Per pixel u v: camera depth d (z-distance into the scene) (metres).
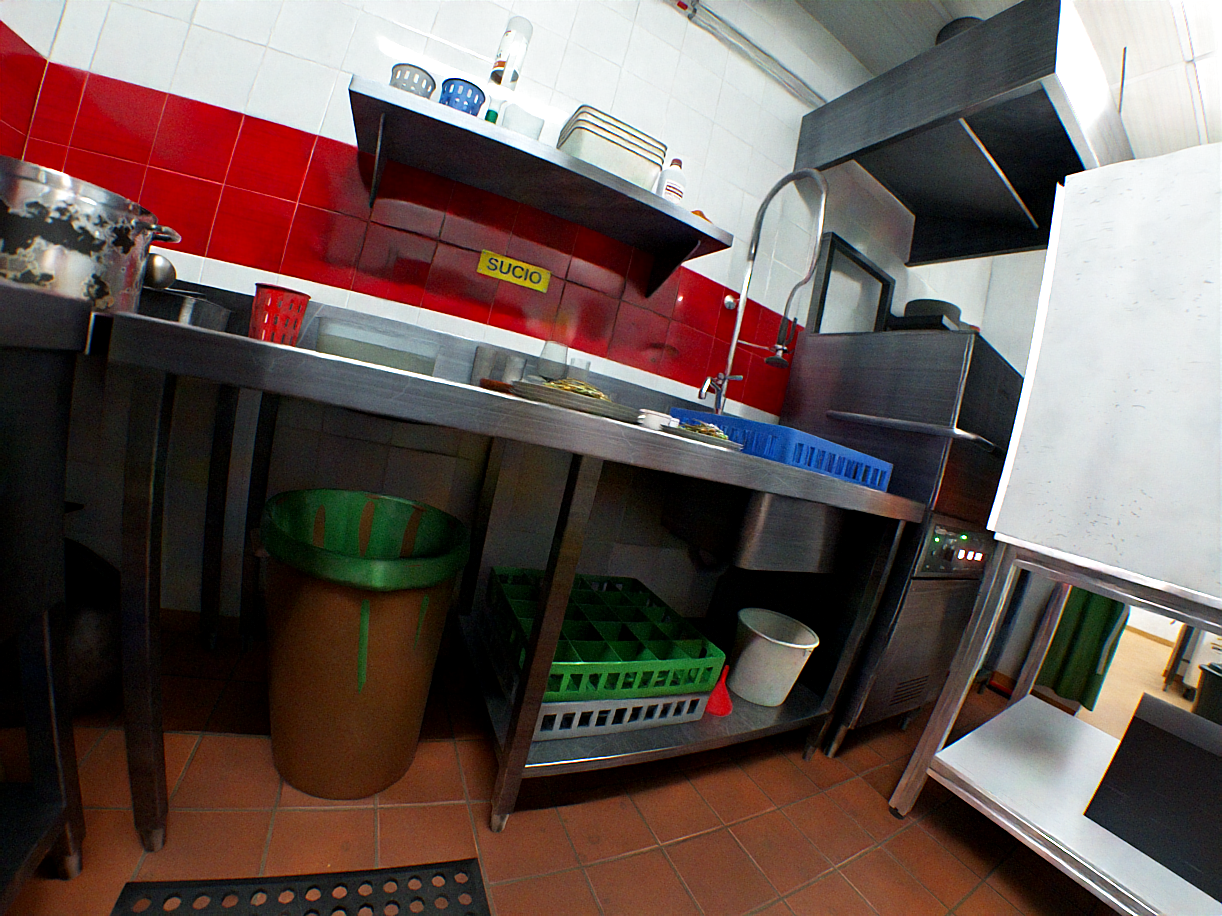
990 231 1.607
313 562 0.664
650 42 1.281
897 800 1.023
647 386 1.524
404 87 0.967
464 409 0.602
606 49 1.233
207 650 1.057
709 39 1.357
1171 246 0.666
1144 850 0.665
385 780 0.829
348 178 1.054
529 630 1.047
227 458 1.018
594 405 0.758
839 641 1.301
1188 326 0.643
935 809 1.054
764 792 1.070
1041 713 1.279
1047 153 1.248
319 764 0.746
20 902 0.413
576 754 0.859
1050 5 0.766
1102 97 0.910
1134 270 0.731
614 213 1.183
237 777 0.740
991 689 1.932
